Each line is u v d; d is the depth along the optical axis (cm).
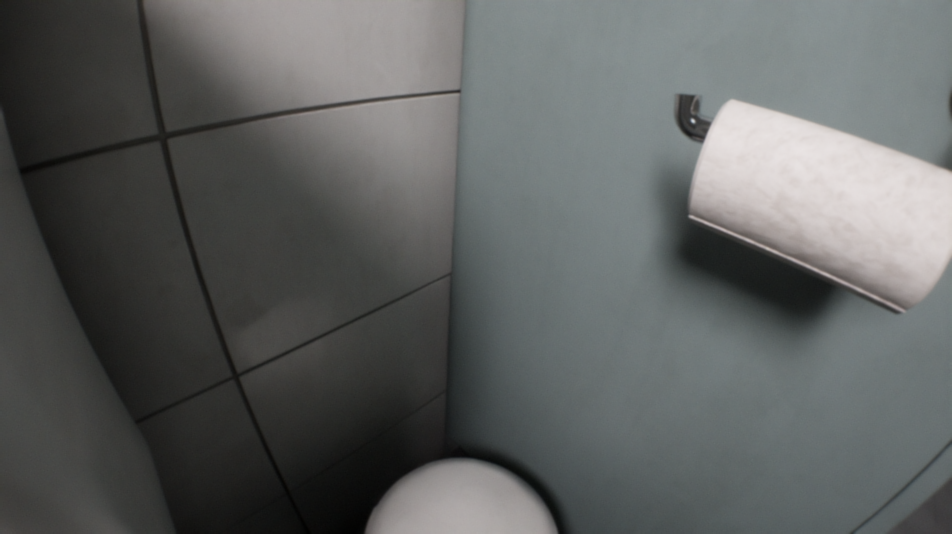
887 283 10.9
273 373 33.0
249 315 29.3
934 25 12.1
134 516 12.6
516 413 45.0
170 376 25.9
